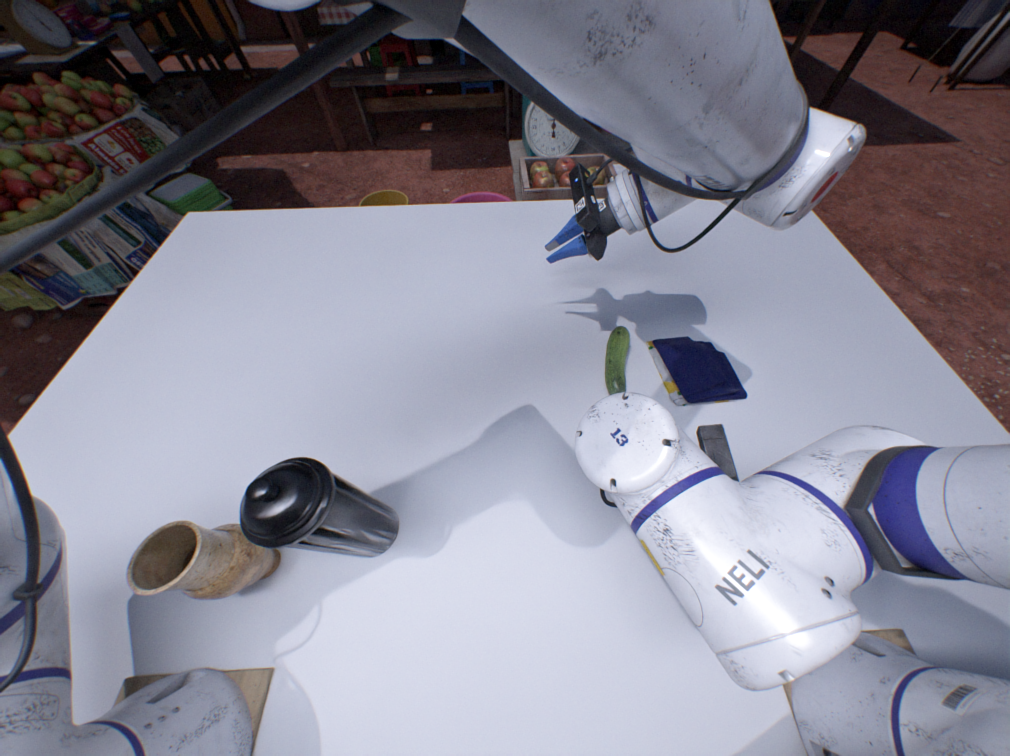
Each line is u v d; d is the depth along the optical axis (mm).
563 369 699
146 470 591
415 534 534
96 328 765
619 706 427
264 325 767
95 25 2293
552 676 442
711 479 274
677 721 419
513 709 426
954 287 1929
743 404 654
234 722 395
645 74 141
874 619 473
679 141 200
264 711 426
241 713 407
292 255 897
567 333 750
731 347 728
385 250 906
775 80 199
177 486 576
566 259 883
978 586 493
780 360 709
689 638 463
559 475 582
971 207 2349
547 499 561
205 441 619
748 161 255
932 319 1802
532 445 612
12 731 261
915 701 324
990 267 2017
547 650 456
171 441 619
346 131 3013
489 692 434
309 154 2795
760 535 241
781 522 245
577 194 541
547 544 525
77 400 666
